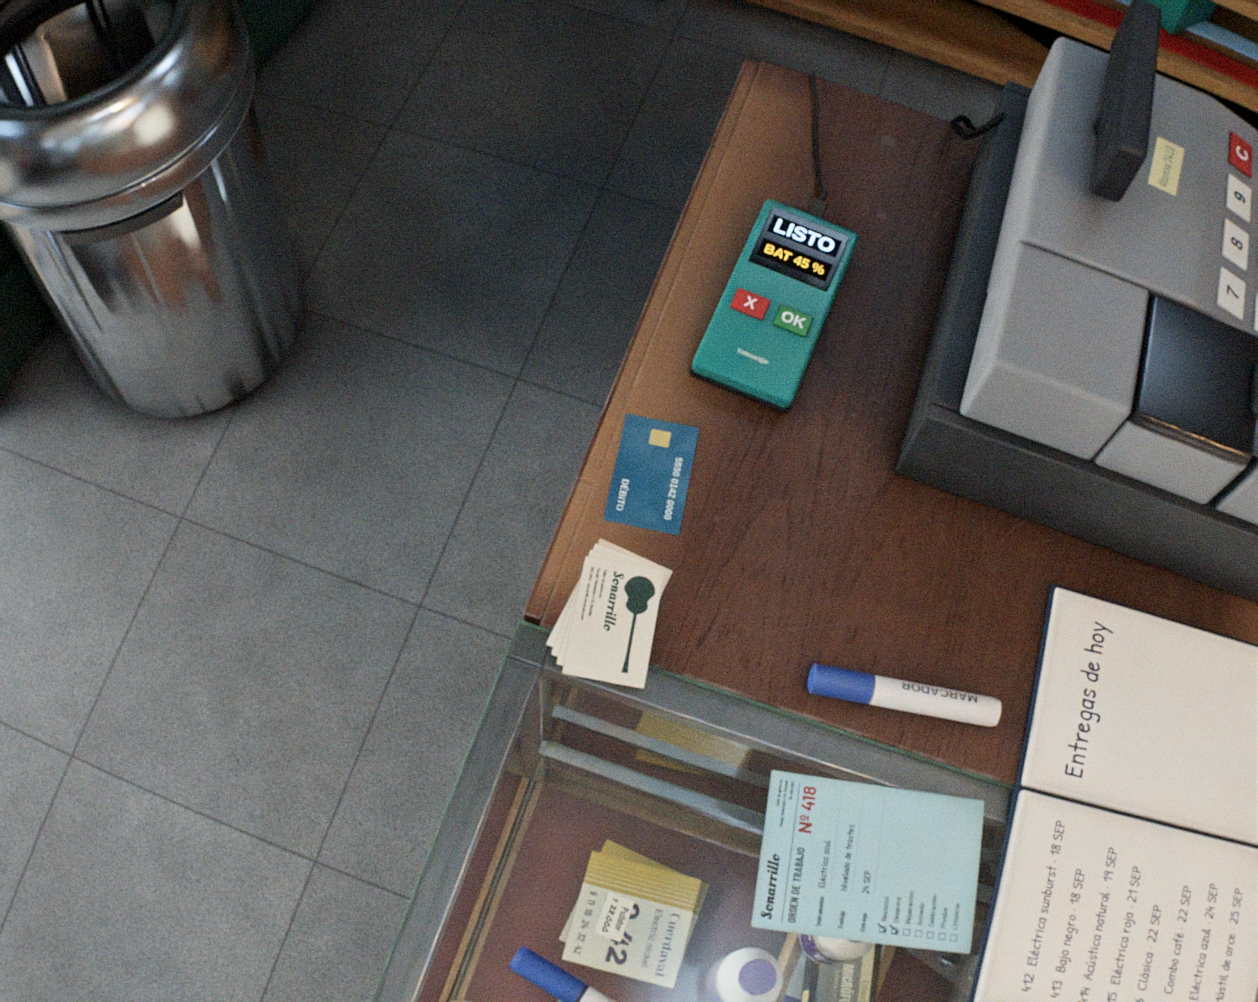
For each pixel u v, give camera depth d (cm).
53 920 164.7
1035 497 88.6
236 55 144.2
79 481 190.5
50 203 138.4
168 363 178.6
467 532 191.3
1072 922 80.0
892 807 83.6
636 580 88.6
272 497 191.5
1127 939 79.7
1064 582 90.6
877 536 91.1
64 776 172.8
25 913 164.6
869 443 93.9
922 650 88.0
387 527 190.8
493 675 183.1
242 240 168.0
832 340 97.1
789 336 93.8
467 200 214.3
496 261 209.8
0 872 166.5
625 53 229.4
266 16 215.0
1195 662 87.9
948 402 84.8
